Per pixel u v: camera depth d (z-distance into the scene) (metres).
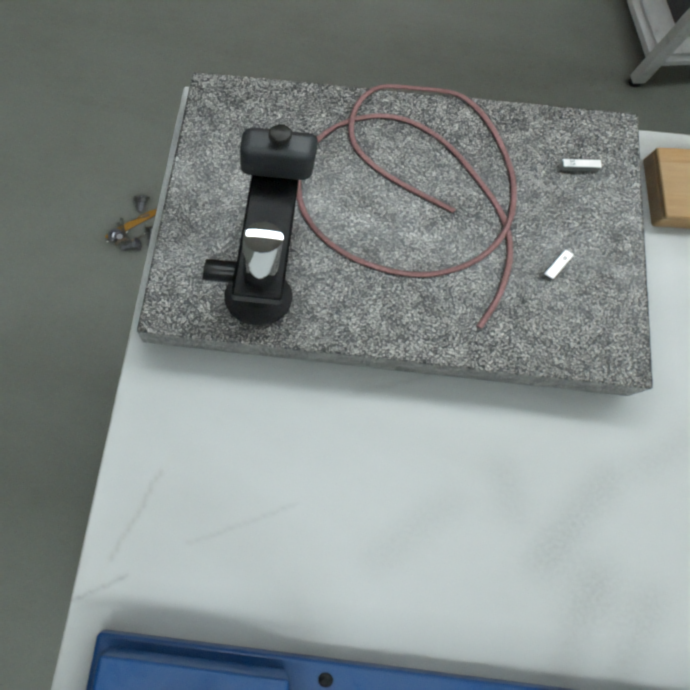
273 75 2.149
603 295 0.924
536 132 1.013
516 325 0.909
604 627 0.846
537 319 0.912
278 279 0.821
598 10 2.240
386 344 0.899
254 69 2.157
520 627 0.846
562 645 0.839
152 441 0.924
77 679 0.826
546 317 0.913
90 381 1.808
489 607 0.854
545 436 0.927
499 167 0.992
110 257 1.932
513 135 1.011
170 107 2.107
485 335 0.904
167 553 0.875
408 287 0.927
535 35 2.204
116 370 1.818
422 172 0.989
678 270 1.012
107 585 0.862
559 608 0.853
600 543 0.880
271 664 0.806
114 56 2.174
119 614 0.850
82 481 1.719
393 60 2.169
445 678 0.802
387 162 0.995
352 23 2.220
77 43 2.192
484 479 0.907
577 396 0.946
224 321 0.910
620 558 0.874
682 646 0.839
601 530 0.885
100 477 0.908
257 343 0.900
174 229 0.957
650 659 0.834
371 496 0.900
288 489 0.903
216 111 1.026
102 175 2.024
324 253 0.945
